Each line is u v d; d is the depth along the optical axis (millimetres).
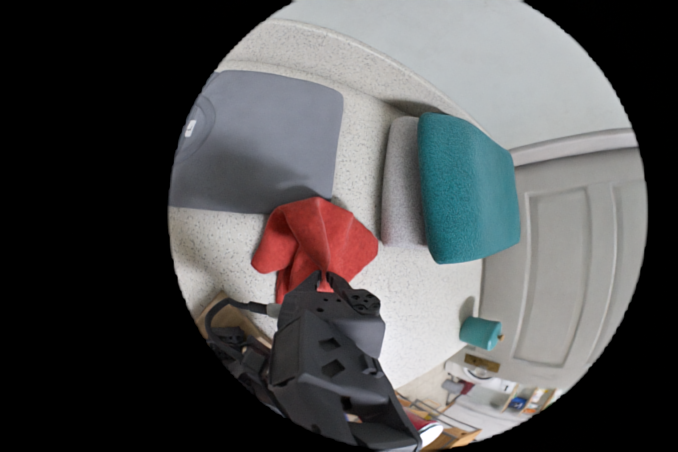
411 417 115
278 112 175
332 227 206
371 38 175
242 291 139
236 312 117
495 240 286
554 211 470
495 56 189
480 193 255
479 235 245
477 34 154
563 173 446
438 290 367
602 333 216
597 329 240
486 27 136
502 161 342
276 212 161
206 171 109
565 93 208
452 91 295
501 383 1124
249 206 149
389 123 317
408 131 282
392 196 263
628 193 239
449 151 241
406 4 114
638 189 197
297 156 195
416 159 279
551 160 480
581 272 363
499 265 598
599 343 206
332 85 239
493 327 365
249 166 152
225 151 128
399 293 298
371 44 187
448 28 153
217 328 86
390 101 310
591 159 357
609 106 156
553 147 400
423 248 313
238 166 142
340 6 104
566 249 421
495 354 513
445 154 239
